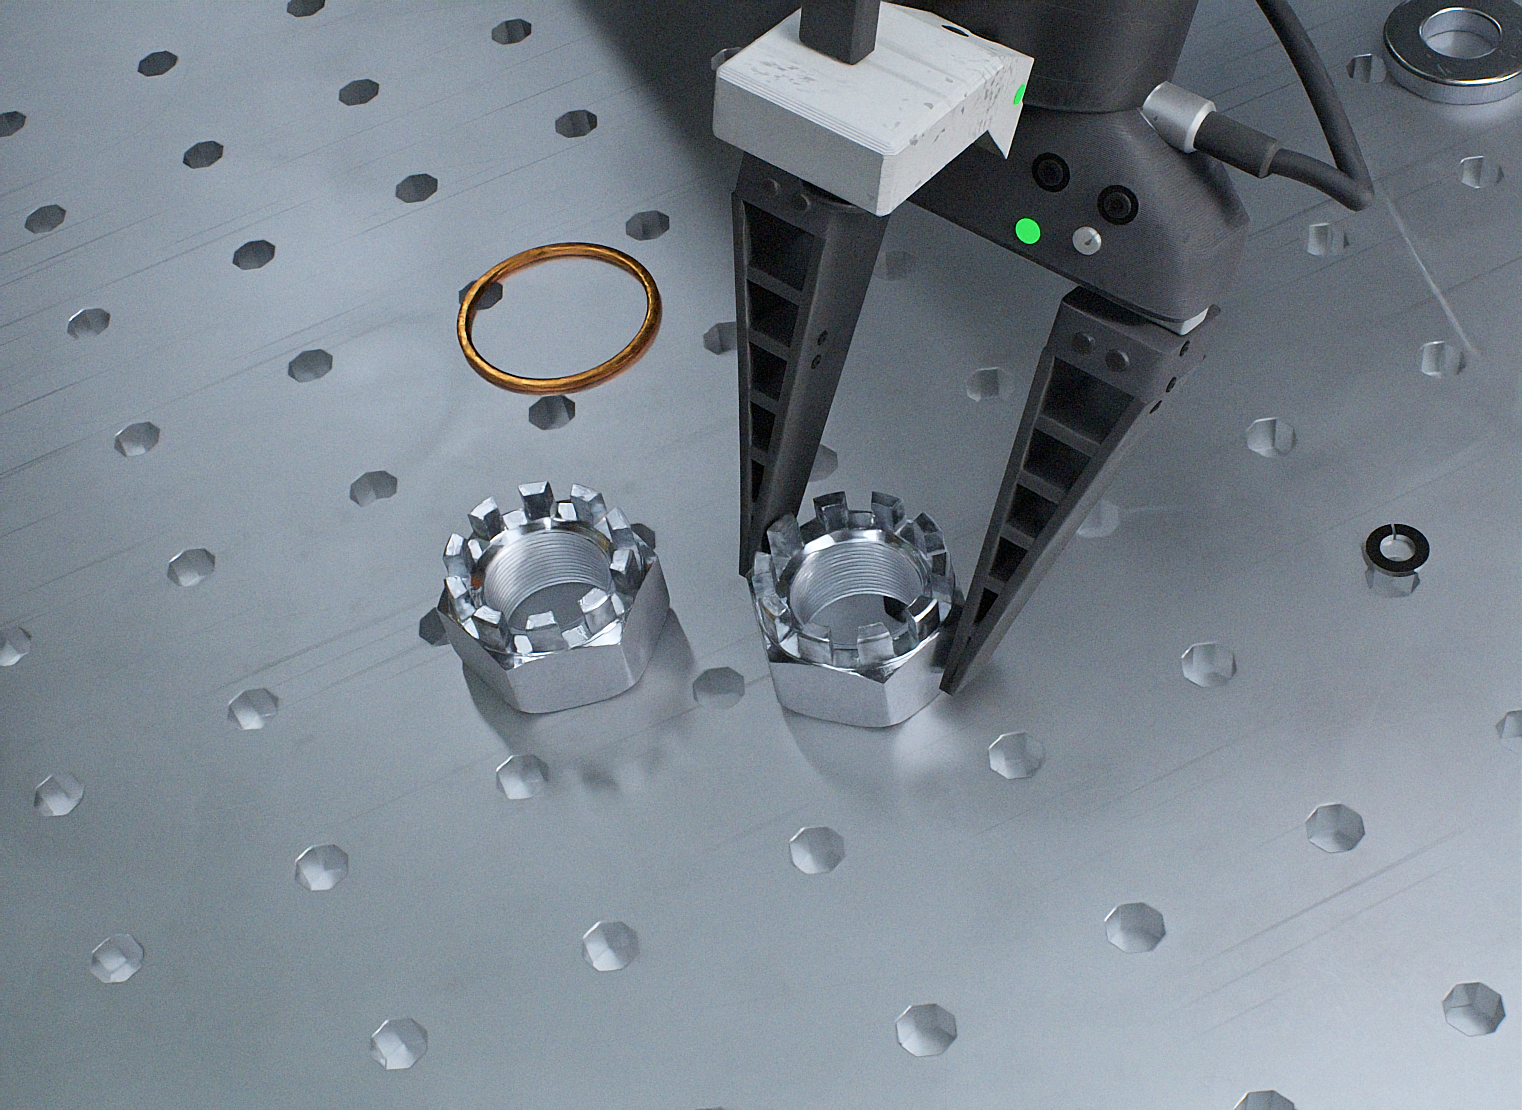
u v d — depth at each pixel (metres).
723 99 0.392
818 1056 0.489
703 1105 0.486
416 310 0.641
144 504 0.610
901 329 0.613
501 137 0.680
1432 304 0.596
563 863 0.526
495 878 0.526
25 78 0.728
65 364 0.646
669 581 0.572
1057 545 0.501
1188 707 0.531
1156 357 0.453
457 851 0.532
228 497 0.607
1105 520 0.577
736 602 0.565
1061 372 0.474
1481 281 0.599
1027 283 0.618
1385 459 0.567
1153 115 0.439
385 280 0.650
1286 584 0.548
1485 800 0.506
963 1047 0.486
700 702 0.560
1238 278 0.610
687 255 0.640
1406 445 0.569
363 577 0.585
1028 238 0.454
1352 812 0.510
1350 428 0.574
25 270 0.672
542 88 0.692
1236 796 0.515
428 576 0.582
